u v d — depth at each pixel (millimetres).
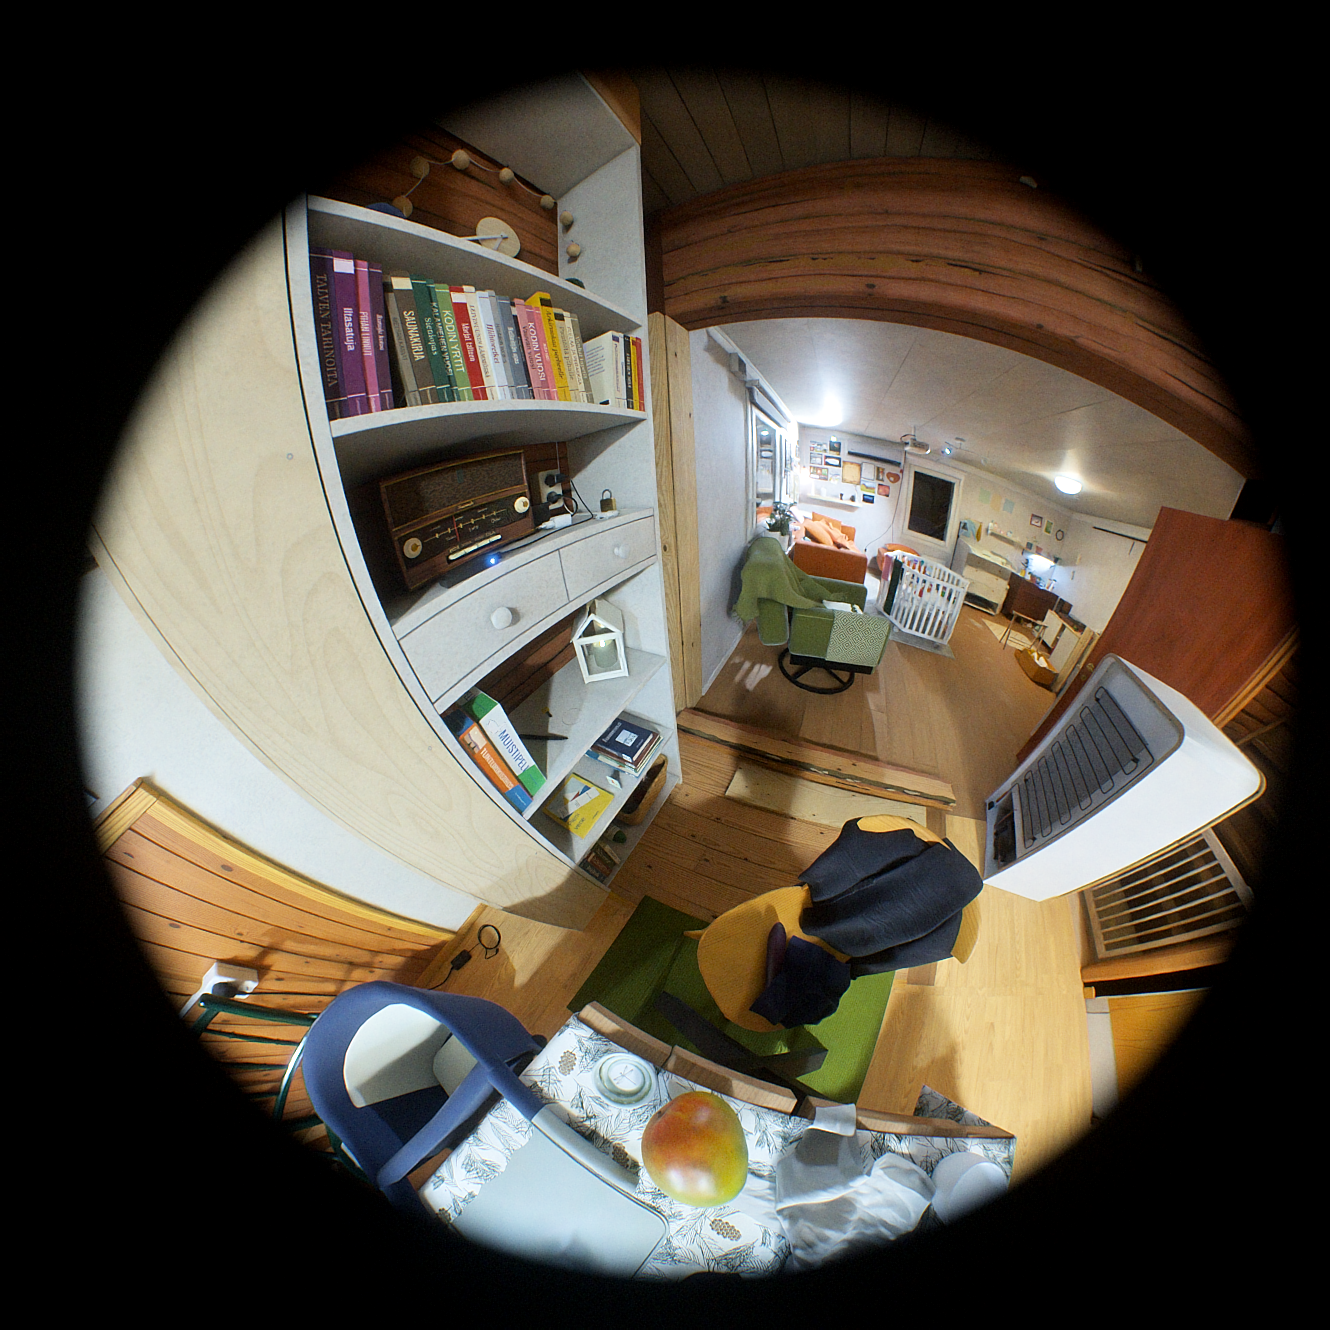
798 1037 404
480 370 192
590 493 720
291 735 113
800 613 1554
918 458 2691
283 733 104
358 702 198
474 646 365
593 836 803
